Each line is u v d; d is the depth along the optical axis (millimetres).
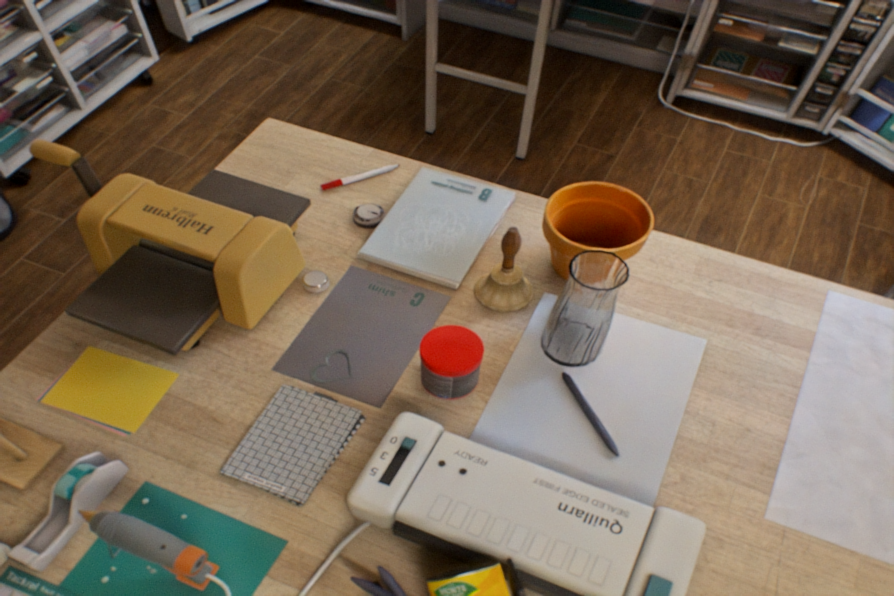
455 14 2990
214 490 907
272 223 987
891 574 864
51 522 867
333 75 2793
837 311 1091
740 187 2482
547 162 2533
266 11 3035
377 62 2847
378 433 957
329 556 862
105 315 986
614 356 1036
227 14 2845
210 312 999
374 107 2687
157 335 969
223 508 893
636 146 2592
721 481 928
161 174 2457
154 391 985
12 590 831
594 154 2563
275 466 921
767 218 2399
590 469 934
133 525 760
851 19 2329
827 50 2317
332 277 1109
